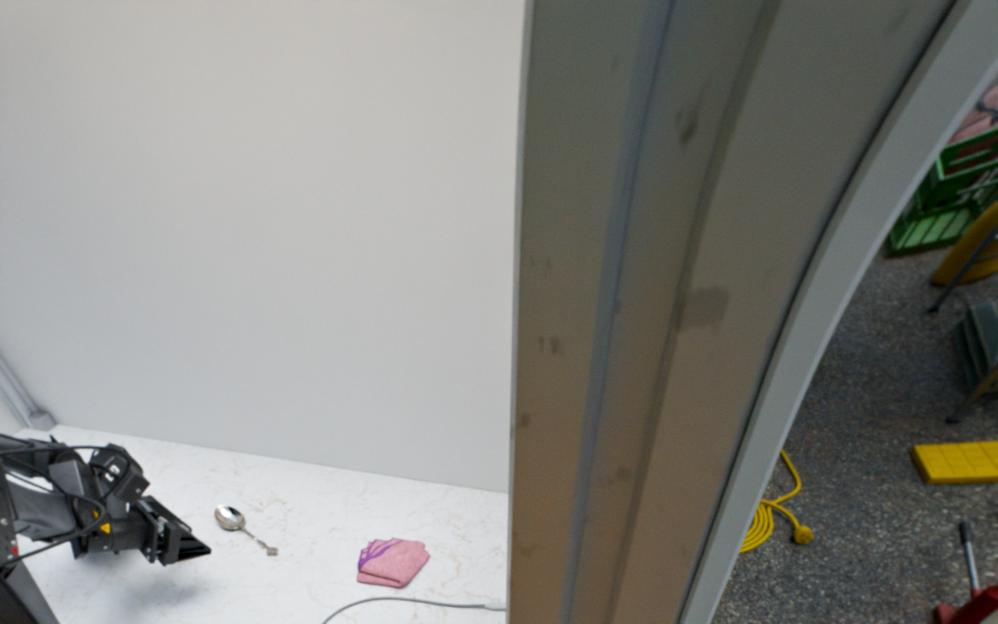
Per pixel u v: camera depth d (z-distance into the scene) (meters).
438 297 0.989
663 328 0.098
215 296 1.136
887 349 2.940
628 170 0.080
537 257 0.089
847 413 2.635
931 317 3.066
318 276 1.035
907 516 2.175
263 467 1.369
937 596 1.923
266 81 0.870
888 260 3.536
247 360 1.218
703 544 0.116
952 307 3.090
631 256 0.093
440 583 1.071
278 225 0.996
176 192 1.022
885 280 3.393
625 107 0.075
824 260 0.079
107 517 0.928
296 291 1.070
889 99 0.072
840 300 0.081
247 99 0.893
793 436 2.561
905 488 2.275
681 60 0.079
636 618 0.136
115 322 1.267
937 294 3.197
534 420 0.109
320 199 0.943
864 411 2.631
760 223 0.078
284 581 1.109
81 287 1.235
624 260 0.093
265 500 1.284
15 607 0.637
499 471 1.196
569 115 0.077
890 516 2.183
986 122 3.654
